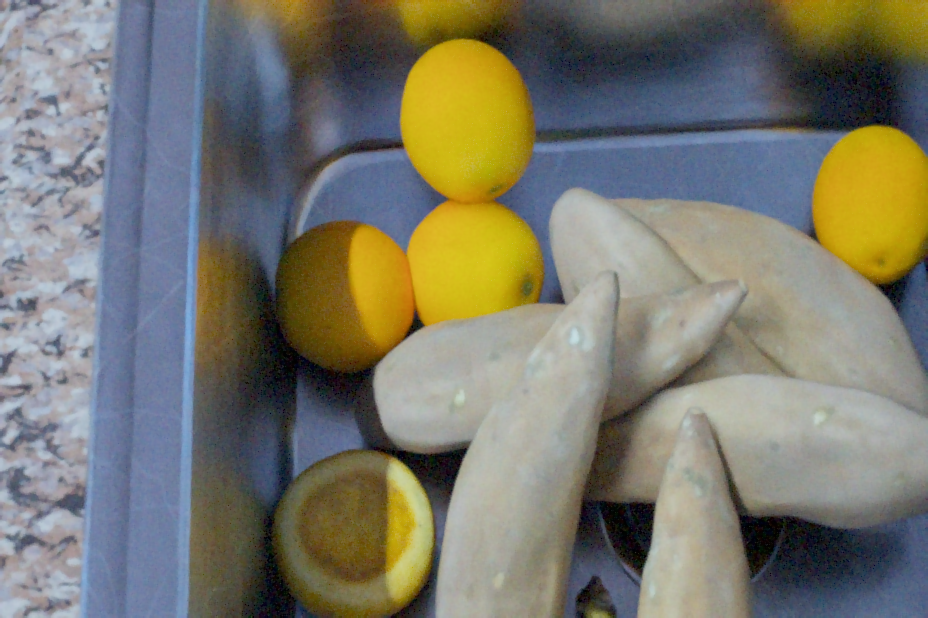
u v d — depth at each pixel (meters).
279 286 0.738
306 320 0.727
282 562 0.698
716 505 0.646
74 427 0.583
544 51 0.761
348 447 0.759
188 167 0.621
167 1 0.651
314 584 0.693
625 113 0.803
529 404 0.641
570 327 0.641
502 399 0.651
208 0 0.655
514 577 0.655
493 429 0.648
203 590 0.583
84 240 0.613
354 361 0.738
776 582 0.726
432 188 0.811
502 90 0.718
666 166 0.811
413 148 0.730
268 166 0.761
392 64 0.765
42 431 0.583
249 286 0.704
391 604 0.699
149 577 0.558
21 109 0.637
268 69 0.734
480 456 0.651
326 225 0.743
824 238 0.755
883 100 0.790
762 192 0.803
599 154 0.815
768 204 0.800
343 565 0.697
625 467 0.688
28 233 0.615
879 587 0.723
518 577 0.656
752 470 0.661
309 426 0.764
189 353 0.593
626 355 0.675
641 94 0.791
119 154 0.622
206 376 0.612
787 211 0.798
